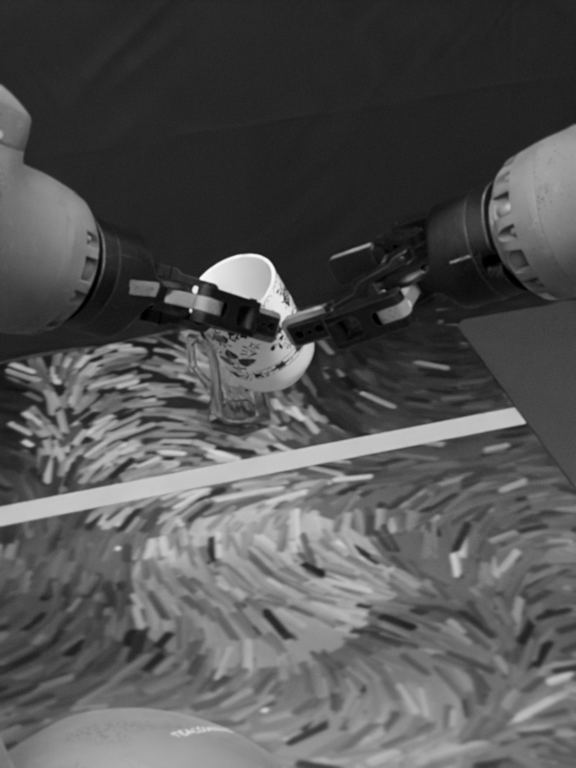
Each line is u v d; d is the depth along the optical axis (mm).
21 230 1094
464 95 1959
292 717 1457
